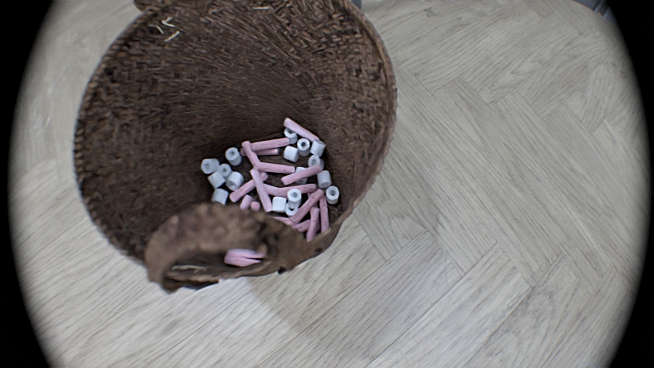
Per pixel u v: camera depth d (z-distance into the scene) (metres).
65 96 0.725
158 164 0.445
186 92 0.491
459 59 0.784
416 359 0.518
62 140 0.673
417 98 0.730
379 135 0.354
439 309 0.551
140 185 0.386
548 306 0.551
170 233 0.159
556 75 0.780
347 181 0.526
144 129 0.424
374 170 0.291
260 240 0.171
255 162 0.626
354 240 0.597
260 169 0.612
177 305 0.544
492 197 0.637
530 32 0.842
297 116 0.637
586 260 0.585
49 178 0.634
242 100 0.569
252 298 0.553
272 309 0.547
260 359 0.514
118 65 0.366
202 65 0.481
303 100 0.586
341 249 0.590
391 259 0.585
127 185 0.360
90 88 0.328
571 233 0.608
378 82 0.368
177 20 0.411
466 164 0.665
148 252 0.191
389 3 0.860
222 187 0.632
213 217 0.156
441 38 0.811
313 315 0.544
